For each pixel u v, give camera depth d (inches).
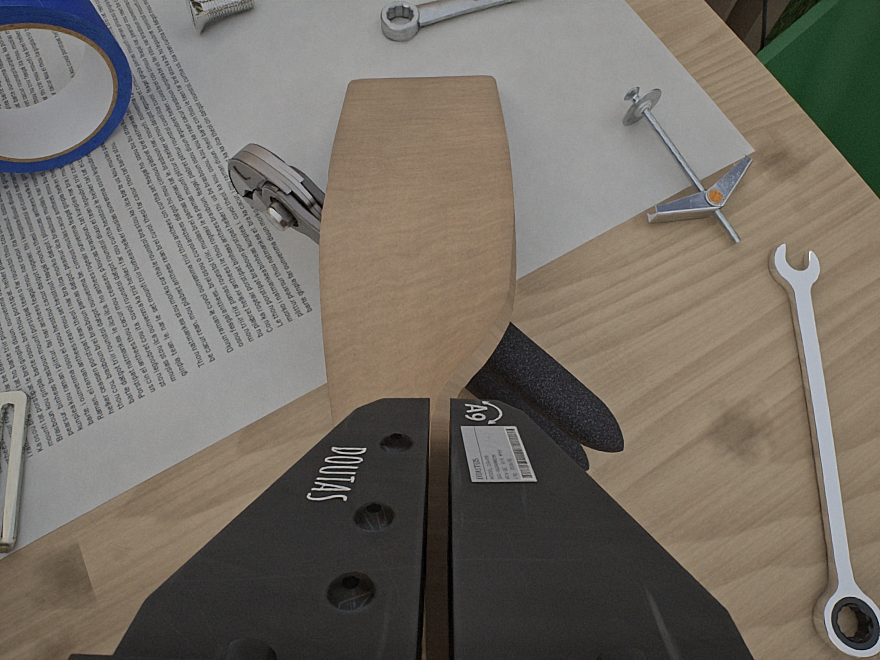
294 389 9.27
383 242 7.87
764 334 9.69
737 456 9.06
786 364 9.53
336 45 11.38
